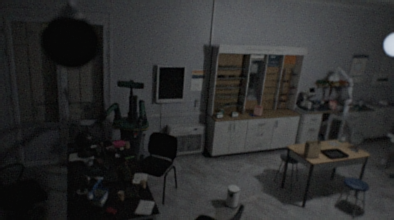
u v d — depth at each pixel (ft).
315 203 15.156
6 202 10.868
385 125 23.900
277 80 20.236
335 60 21.835
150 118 17.944
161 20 16.420
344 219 14.119
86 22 5.092
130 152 13.546
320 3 19.821
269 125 19.561
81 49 4.935
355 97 23.760
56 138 16.289
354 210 14.199
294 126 20.383
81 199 10.097
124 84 14.782
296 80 20.388
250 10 18.171
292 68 20.265
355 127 19.691
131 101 15.216
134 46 16.318
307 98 20.522
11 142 15.488
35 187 11.914
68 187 10.679
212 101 18.237
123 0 15.412
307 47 20.564
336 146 16.008
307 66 21.066
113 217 9.379
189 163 18.038
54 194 14.192
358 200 15.711
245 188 15.949
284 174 15.962
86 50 5.006
